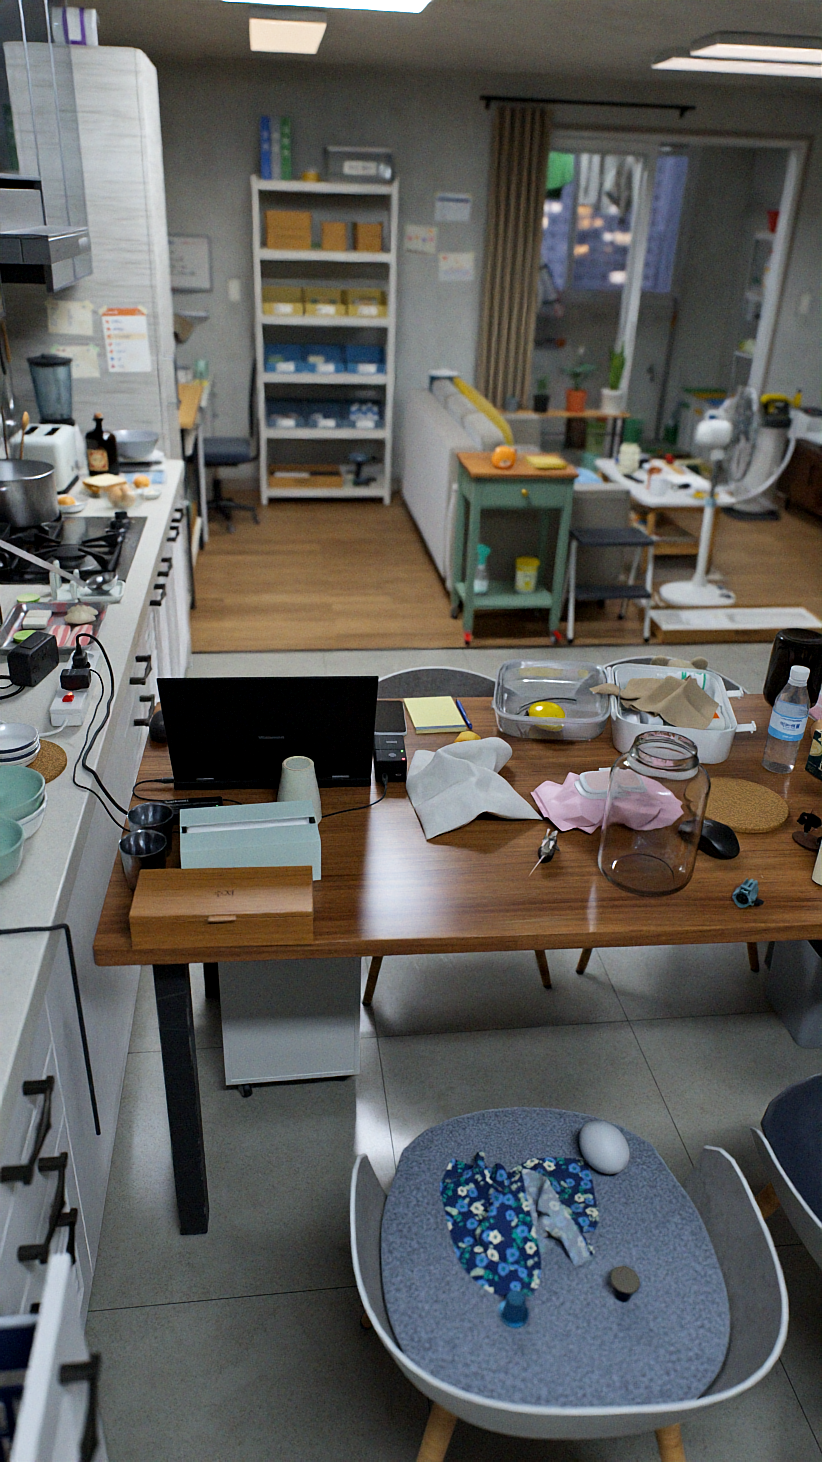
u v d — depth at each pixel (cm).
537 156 586.9
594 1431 107.8
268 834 159.8
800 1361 170.7
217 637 441.4
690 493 527.9
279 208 592.1
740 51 429.7
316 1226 190.1
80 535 287.1
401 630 455.5
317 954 149.8
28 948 131.8
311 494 633.0
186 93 560.3
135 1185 196.7
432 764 184.7
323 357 620.2
